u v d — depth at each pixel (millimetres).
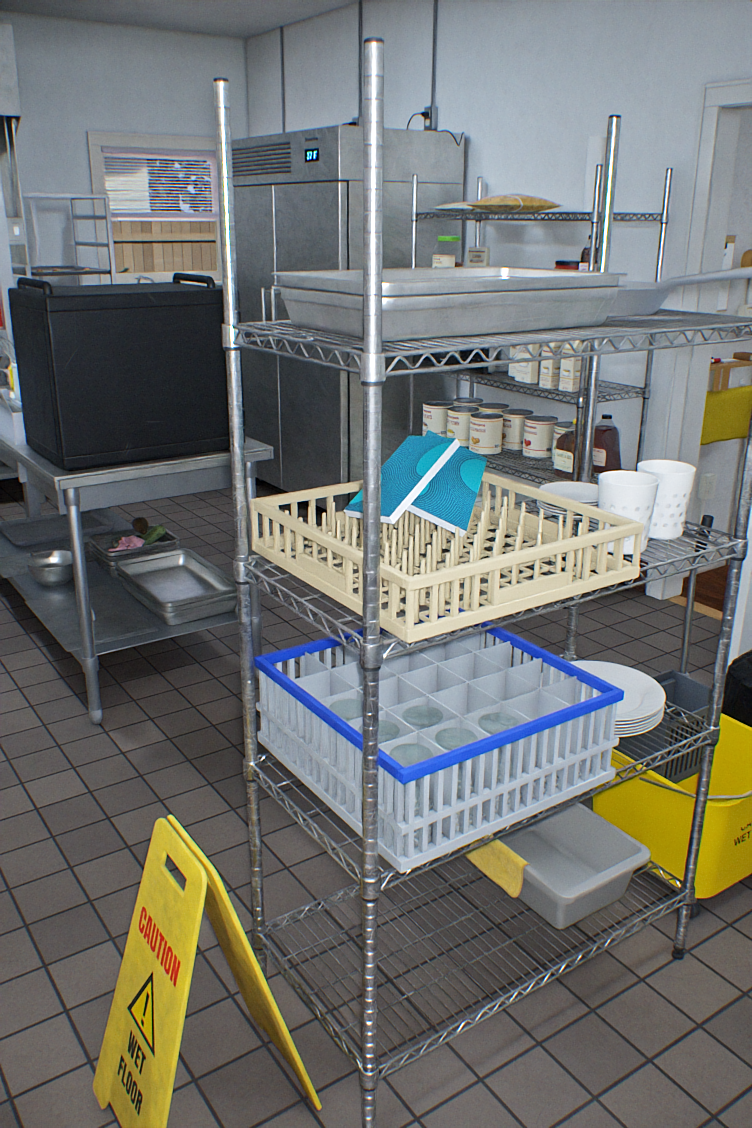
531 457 4519
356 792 1601
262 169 5013
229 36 6347
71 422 2842
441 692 1744
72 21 5787
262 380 5470
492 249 4802
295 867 2517
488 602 1517
